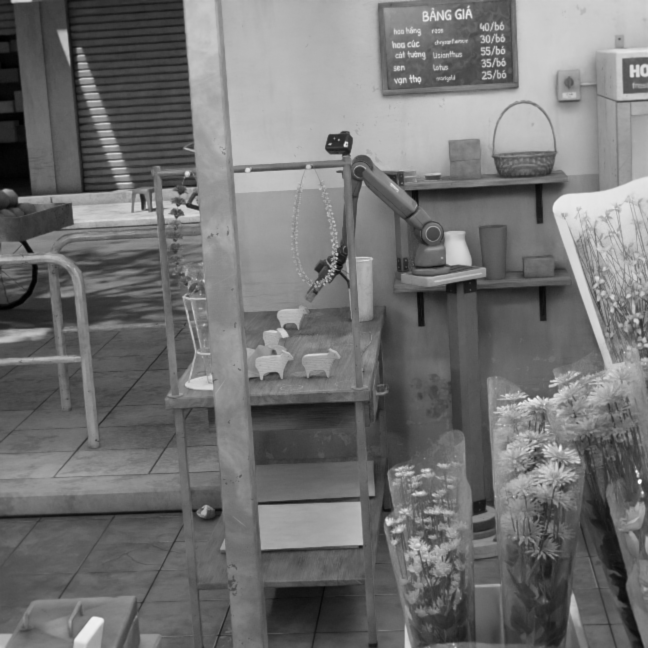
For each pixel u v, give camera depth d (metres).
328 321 5.322
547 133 5.447
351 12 5.416
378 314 5.397
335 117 5.494
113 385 7.716
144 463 6.207
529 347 5.606
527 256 5.427
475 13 5.372
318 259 5.601
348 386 4.299
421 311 5.554
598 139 5.392
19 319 10.430
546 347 5.601
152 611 4.817
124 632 2.613
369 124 5.489
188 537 4.396
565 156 5.458
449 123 5.467
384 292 5.607
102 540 5.558
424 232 4.958
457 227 5.539
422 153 5.495
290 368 4.587
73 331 7.134
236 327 2.688
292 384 4.368
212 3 2.580
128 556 5.362
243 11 5.444
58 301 7.106
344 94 5.475
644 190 2.746
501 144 5.467
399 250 5.215
